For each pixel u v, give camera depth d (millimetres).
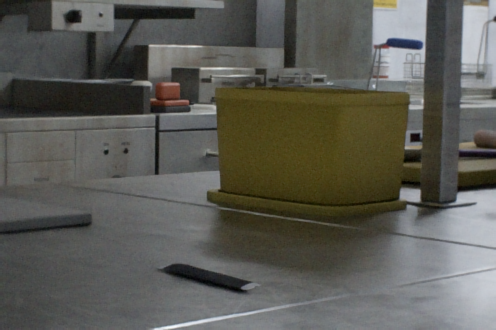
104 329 753
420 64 4781
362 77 4643
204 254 1034
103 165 3073
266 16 4554
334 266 989
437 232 1188
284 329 763
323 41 4483
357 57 4615
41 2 3303
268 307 829
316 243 1105
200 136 3286
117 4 3464
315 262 1006
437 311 825
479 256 1052
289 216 1281
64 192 1451
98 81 3944
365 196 1318
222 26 4408
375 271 970
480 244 1118
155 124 3196
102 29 3390
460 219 1284
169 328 759
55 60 3936
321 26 4470
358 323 784
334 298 870
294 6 4386
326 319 794
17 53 3839
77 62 3995
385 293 883
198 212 1298
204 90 3896
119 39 4102
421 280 939
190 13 3683
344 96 1280
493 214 1329
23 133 2907
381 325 779
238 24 4459
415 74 4656
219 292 874
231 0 4427
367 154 1310
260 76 3991
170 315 796
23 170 2915
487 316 812
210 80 3855
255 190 1361
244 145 1365
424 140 1402
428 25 1390
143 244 1080
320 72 4486
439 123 1387
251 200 1356
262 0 4534
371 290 898
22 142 2907
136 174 3147
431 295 879
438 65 1383
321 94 1285
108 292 867
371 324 782
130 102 3205
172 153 3225
